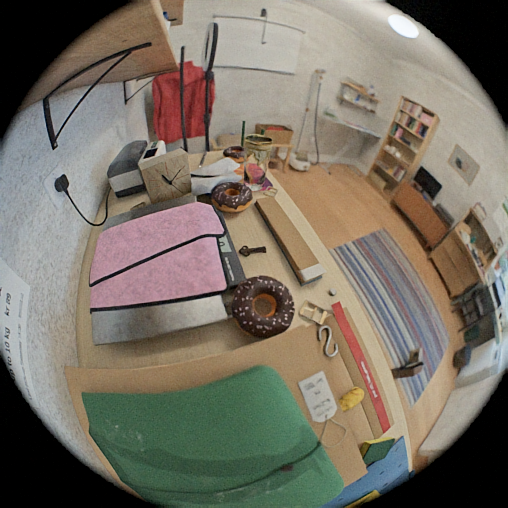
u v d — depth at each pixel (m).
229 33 0.745
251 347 0.186
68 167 0.207
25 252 0.086
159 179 0.349
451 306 1.229
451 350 0.846
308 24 0.673
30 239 0.101
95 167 0.347
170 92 0.790
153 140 1.207
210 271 0.268
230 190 0.422
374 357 0.235
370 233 1.767
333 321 0.277
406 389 0.722
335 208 1.945
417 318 1.147
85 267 0.267
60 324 0.144
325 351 0.239
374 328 1.101
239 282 0.287
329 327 0.265
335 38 0.837
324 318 0.278
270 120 1.922
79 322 0.195
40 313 0.098
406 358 0.910
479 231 0.886
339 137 2.427
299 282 0.320
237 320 0.234
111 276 0.229
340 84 1.552
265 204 0.416
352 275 1.390
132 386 0.126
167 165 0.340
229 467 0.060
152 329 0.201
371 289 1.320
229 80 1.311
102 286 0.217
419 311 1.195
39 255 0.125
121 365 0.180
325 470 0.054
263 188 0.488
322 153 2.649
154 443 0.067
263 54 1.075
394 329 1.089
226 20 0.566
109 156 0.439
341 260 1.476
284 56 1.127
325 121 2.108
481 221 0.770
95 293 0.206
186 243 0.292
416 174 1.737
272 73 1.340
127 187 0.395
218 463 0.063
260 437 0.085
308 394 0.151
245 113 1.745
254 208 0.432
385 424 0.135
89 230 0.326
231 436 0.085
